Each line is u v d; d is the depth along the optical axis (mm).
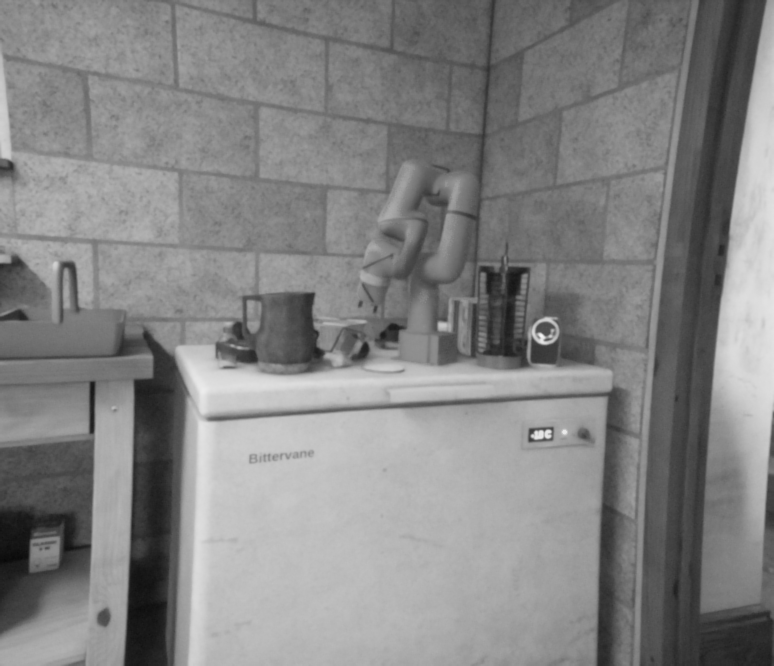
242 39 1899
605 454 1715
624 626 1683
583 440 1558
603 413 1578
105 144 1786
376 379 1317
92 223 1795
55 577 1684
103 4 1755
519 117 2067
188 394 1419
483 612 1495
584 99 1790
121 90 1789
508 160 2120
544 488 1530
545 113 1946
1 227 1718
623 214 1646
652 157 1566
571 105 1839
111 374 1280
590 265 1756
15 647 1411
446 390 1343
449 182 1471
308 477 1277
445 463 1408
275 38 1936
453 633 1466
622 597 1681
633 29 1634
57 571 1714
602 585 1745
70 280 1516
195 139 1874
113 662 1397
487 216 2239
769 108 1635
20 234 1736
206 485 1199
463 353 1734
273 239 1999
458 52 2186
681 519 1590
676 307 1533
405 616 1409
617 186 1667
